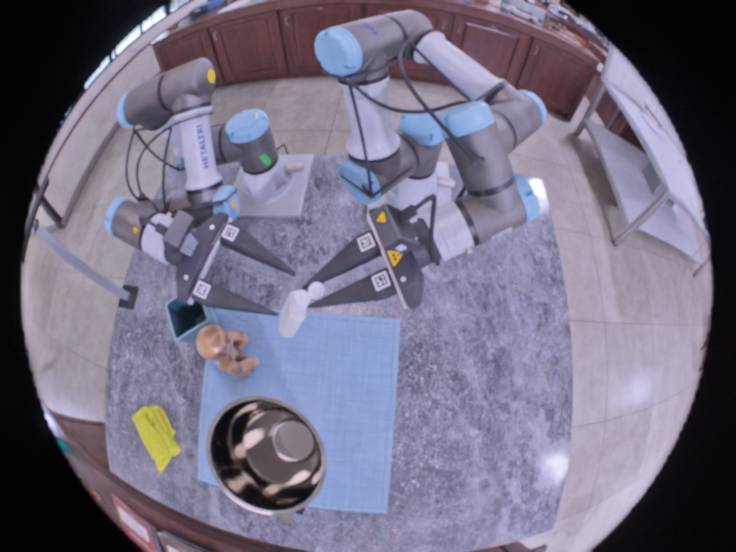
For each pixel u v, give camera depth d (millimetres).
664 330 1414
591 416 1264
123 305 603
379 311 617
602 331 1434
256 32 1650
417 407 551
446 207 347
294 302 395
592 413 1270
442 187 707
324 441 527
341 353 587
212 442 357
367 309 619
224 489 327
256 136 523
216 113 2059
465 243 344
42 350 1304
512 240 678
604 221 1710
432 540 448
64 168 1466
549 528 429
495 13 1312
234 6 1396
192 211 417
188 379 561
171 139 435
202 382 560
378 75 341
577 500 1078
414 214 299
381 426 538
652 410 1215
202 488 476
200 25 1437
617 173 1598
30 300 1458
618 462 1126
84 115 1442
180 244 306
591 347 1404
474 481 494
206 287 365
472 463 509
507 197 312
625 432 1197
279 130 1936
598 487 1085
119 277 1545
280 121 1973
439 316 614
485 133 272
